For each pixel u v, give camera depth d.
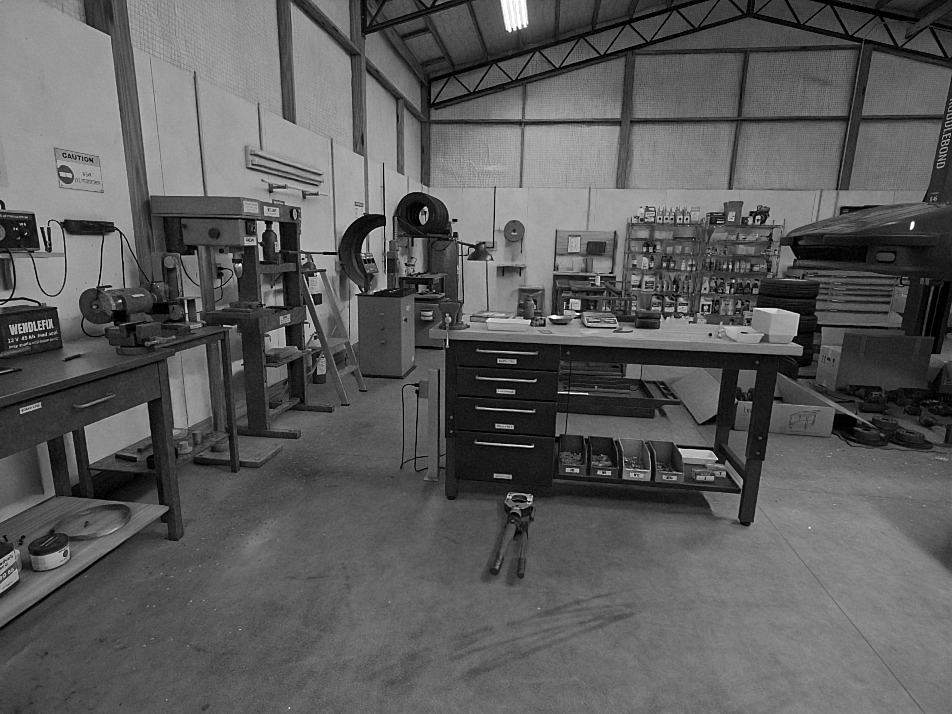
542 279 9.792
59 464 2.415
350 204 6.024
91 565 2.224
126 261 2.875
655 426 4.095
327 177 5.374
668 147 9.135
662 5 8.711
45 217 2.406
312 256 4.865
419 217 9.216
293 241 4.032
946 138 5.221
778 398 4.890
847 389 5.106
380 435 3.772
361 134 6.320
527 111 9.344
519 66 9.208
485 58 8.962
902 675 1.747
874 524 2.704
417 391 3.010
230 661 1.737
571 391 4.638
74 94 2.520
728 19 8.528
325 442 3.619
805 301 6.150
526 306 3.025
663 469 2.799
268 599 2.036
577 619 1.965
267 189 4.255
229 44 3.878
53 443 2.389
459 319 2.665
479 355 2.651
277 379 4.567
